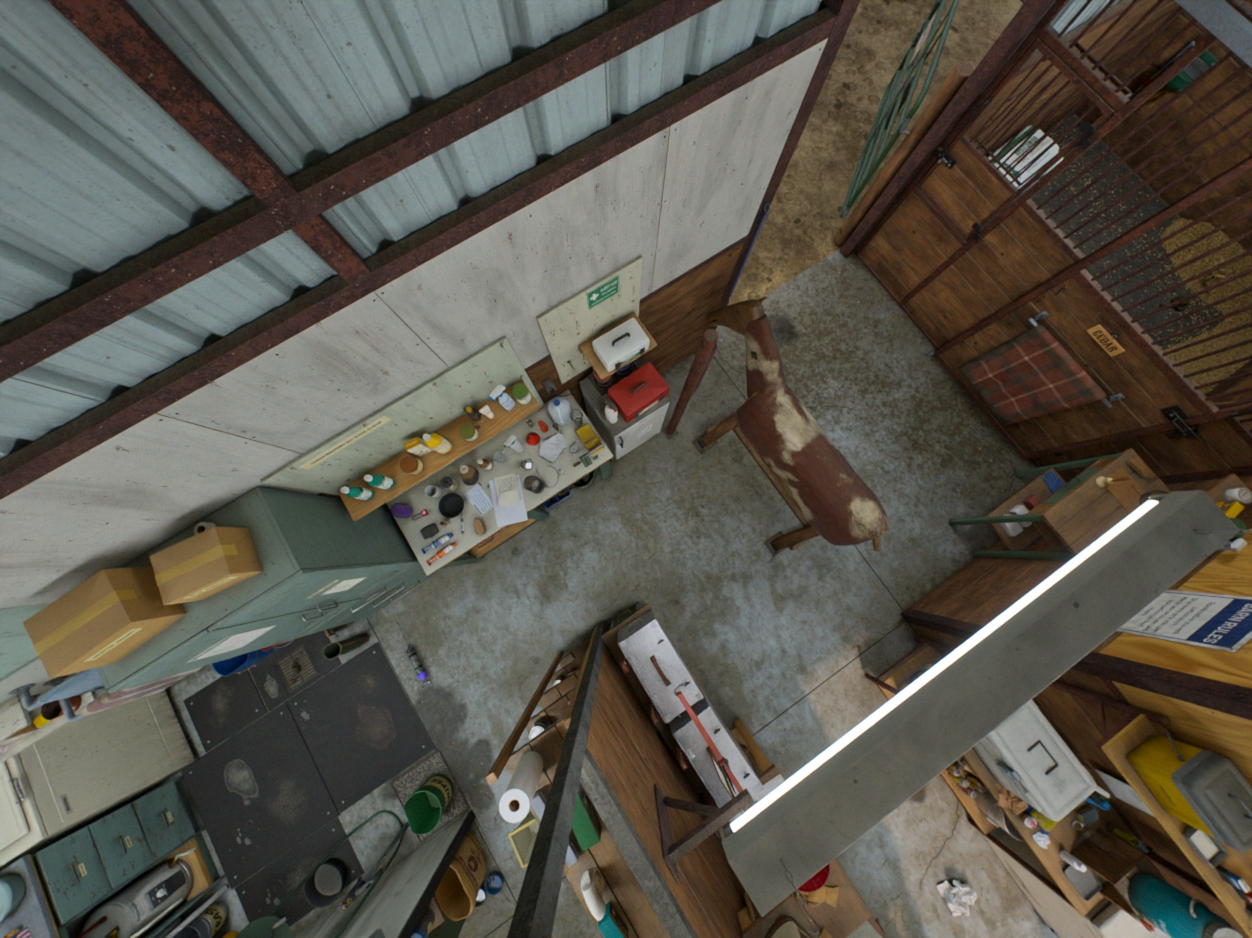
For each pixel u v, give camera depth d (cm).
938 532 360.0
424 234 127.9
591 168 139.0
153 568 161.1
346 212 113.4
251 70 82.2
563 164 132.4
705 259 241.7
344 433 183.2
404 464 216.6
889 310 397.4
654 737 255.6
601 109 129.0
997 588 301.4
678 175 166.7
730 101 148.9
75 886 248.4
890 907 310.4
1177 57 367.0
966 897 309.9
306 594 201.6
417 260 130.9
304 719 332.1
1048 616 78.1
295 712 333.0
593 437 278.1
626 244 186.1
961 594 320.9
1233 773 165.2
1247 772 169.4
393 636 344.3
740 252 260.9
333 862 309.9
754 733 331.5
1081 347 285.6
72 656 150.6
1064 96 366.7
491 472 277.6
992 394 345.5
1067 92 361.9
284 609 202.0
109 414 117.5
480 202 129.9
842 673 339.5
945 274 344.8
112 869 264.9
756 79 147.1
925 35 339.6
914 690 81.2
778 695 336.5
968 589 321.3
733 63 139.6
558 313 198.7
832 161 427.4
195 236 94.9
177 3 70.3
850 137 432.6
